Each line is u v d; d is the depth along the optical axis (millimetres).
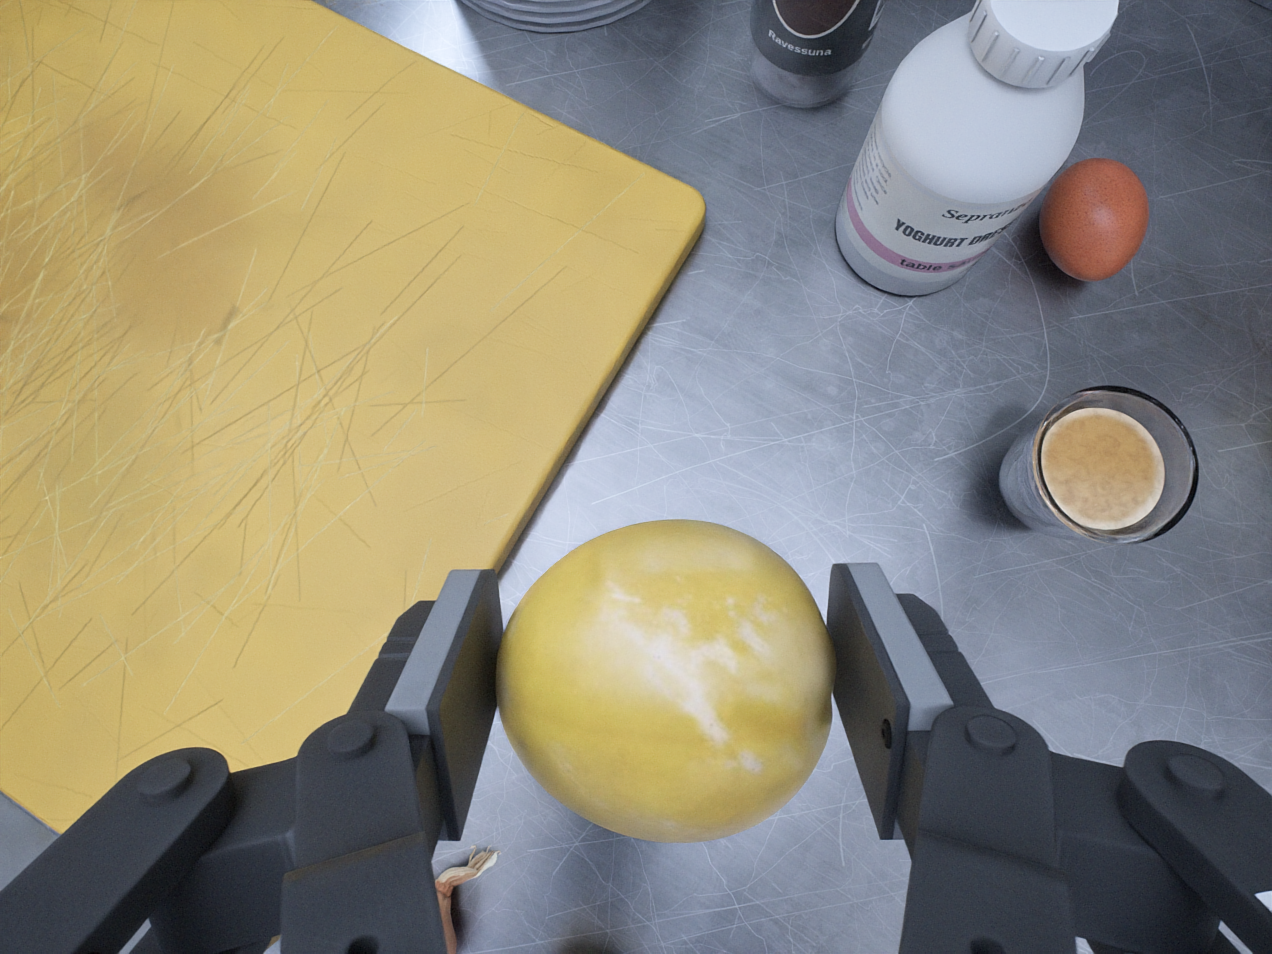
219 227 383
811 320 380
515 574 365
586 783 108
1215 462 358
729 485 367
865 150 322
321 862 68
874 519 361
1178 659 343
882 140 298
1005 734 83
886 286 372
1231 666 341
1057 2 235
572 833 342
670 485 369
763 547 123
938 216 303
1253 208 379
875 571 121
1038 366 370
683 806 107
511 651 117
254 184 386
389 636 116
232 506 357
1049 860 70
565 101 408
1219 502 354
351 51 397
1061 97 257
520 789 347
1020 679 345
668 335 382
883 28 407
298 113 392
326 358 367
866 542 359
